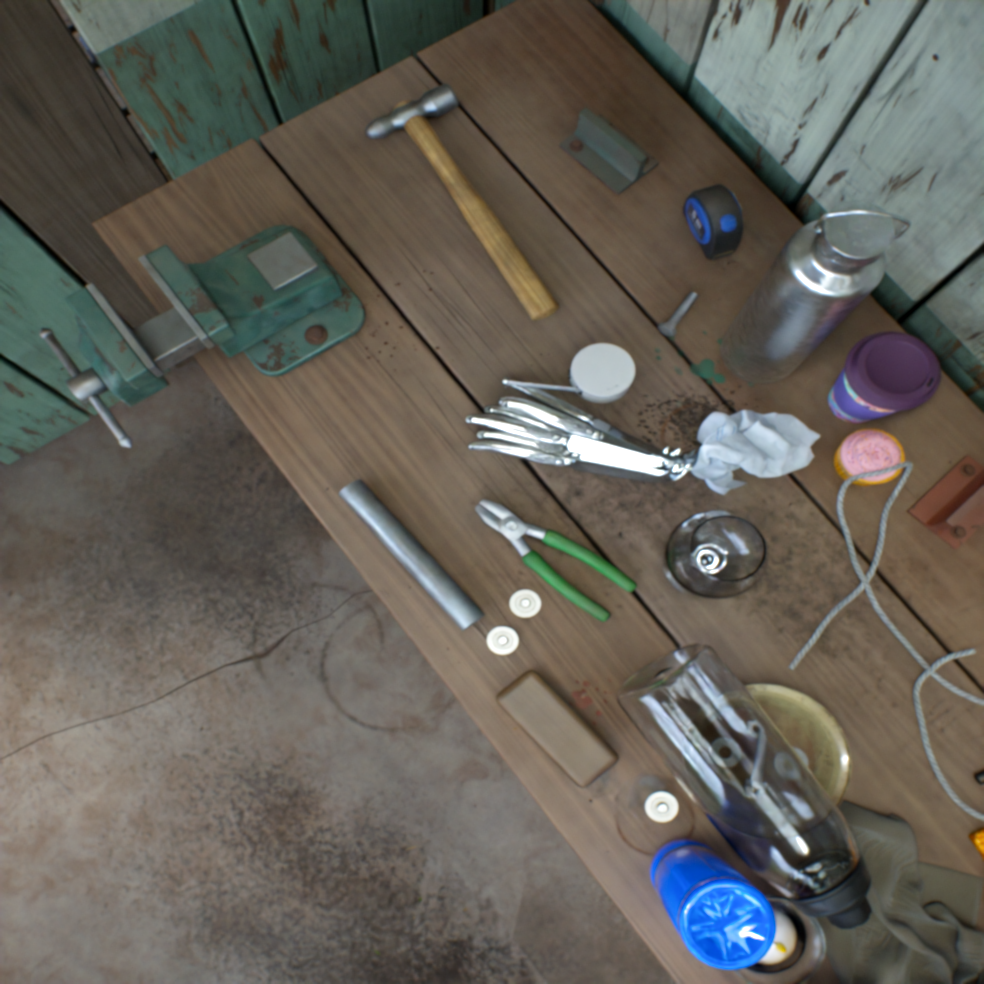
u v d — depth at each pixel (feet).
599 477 3.374
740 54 3.331
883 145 3.035
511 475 3.376
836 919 2.789
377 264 3.561
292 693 5.946
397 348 3.486
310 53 4.279
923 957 2.991
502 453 3.362
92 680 5.966
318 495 3.361
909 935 2.941
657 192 3.627
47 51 3.495
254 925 5.641
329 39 4.267
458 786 5.818
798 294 2.723
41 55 3.496
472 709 3.193
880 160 3.091
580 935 5.626
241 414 3.430
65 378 5.574
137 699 5.939
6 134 3.731
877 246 2.516
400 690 5.949
